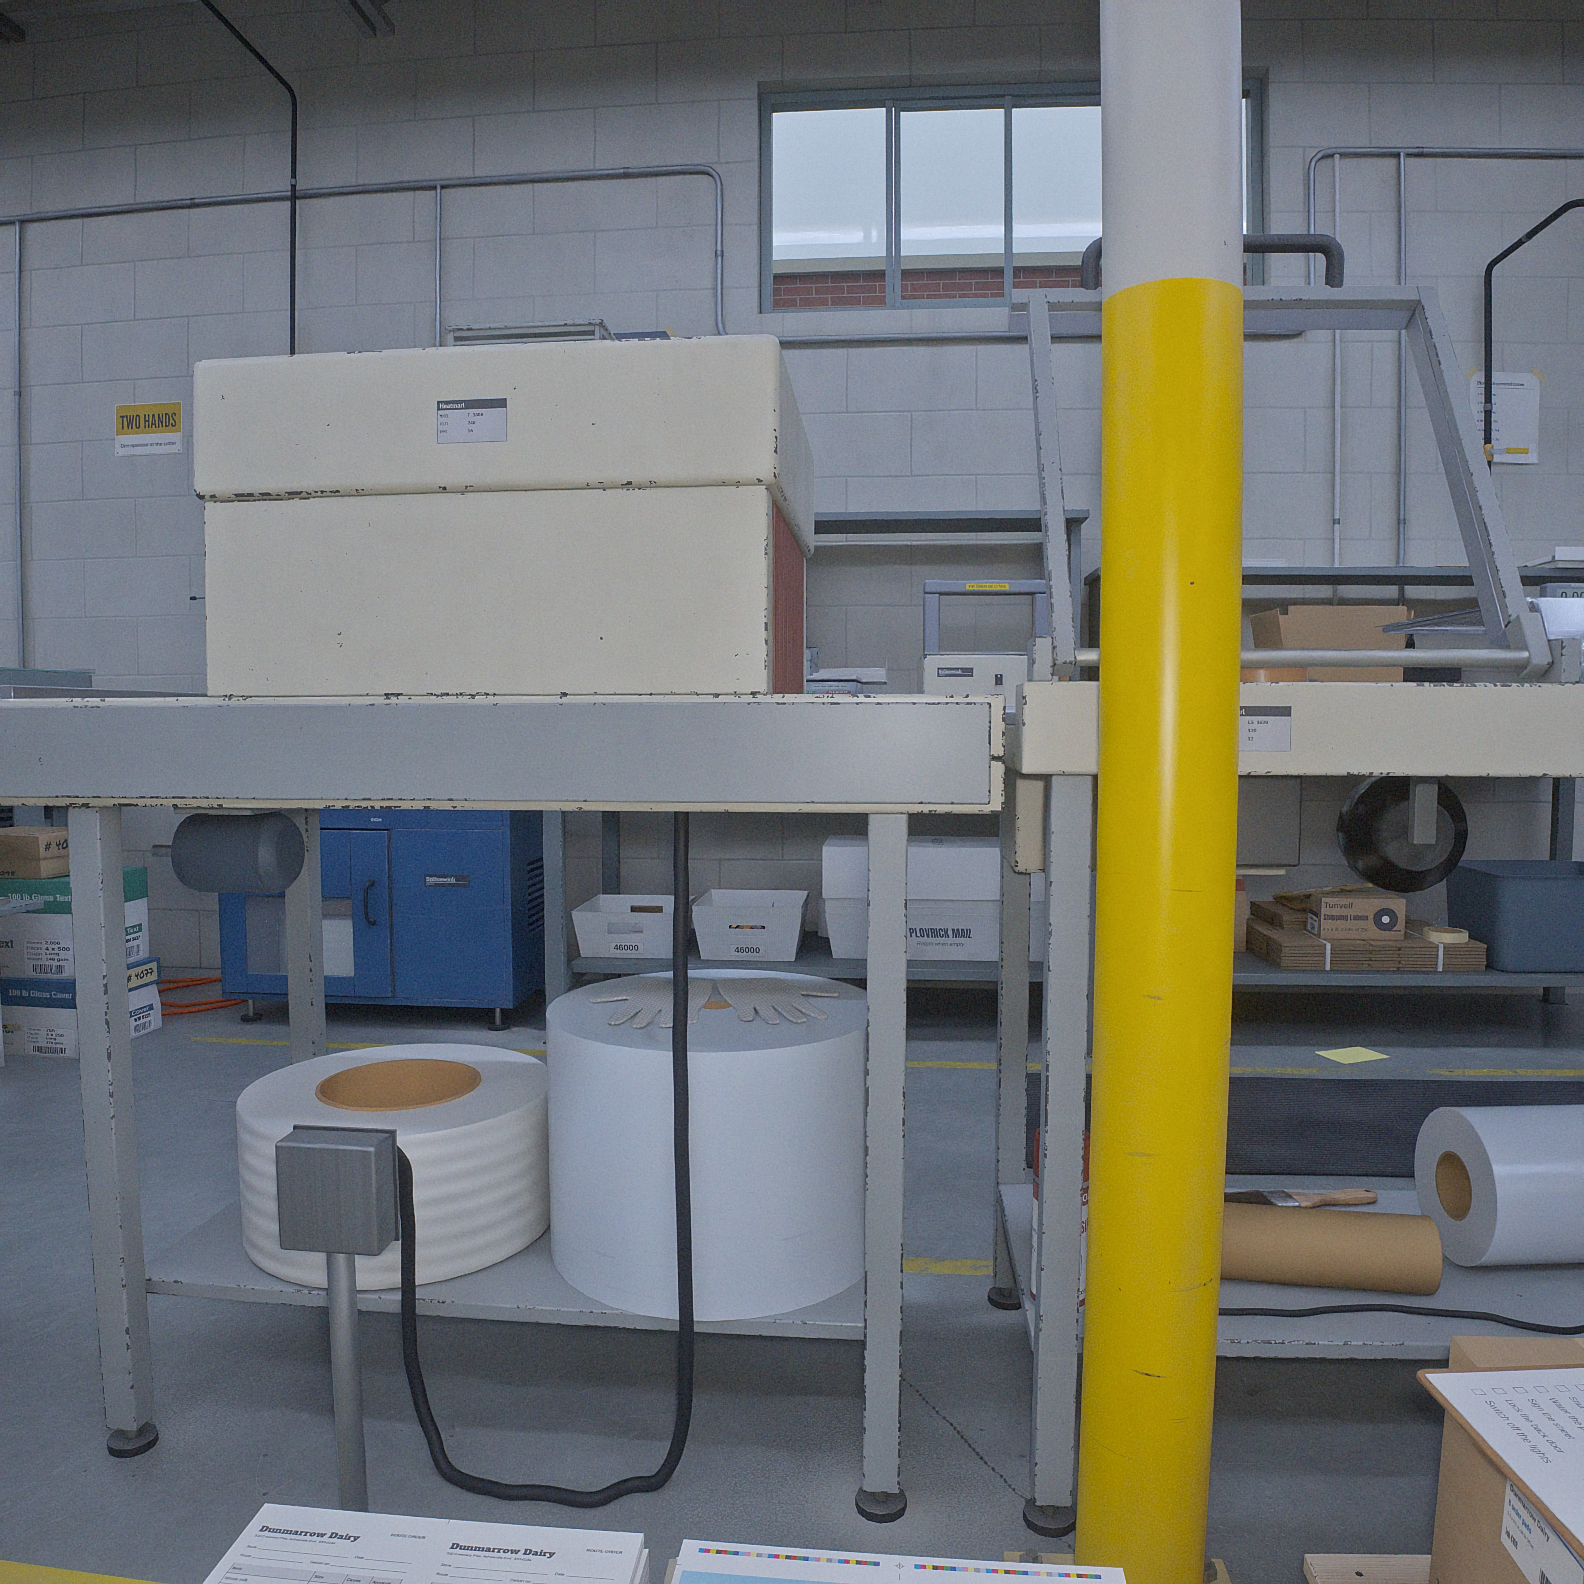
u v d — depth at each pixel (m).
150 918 3.914
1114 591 0.930
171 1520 1.164
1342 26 3.384
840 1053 1.296
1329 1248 1.279
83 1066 1.245
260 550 1.180
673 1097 1.237
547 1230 1.475
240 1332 1.553
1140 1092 0.927
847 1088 1.309
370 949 3.125
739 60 3.559
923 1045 3.016
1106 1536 0.960
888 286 3.636
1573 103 3.334
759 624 1.137
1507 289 3.388
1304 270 3.442
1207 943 0.913
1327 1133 2.318
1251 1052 2.926
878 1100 1.165
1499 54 3.345
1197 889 0.908
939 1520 1.189
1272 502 3.493
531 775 1.155
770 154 3.636
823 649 3.647
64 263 3.805
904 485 3.593
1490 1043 2.972
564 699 1.160
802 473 1.416
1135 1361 0.939
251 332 3.757
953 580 3.275
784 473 1.179
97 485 3.839
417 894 3.120
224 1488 1.221
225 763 1.185
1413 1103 2.492
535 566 1.154
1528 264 3.378
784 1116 1.254
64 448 3.843
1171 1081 0.917
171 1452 1.280
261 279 3.743
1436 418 1.271
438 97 3.653
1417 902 3.524
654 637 1.148
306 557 1.176
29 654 3.899
